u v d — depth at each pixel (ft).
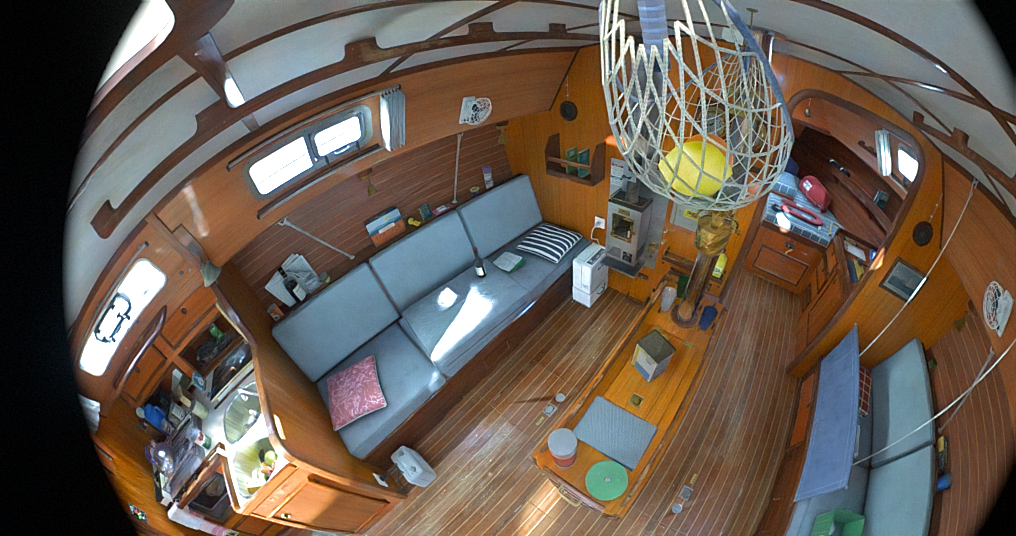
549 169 6.487
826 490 2.169
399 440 4.533
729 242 5.118
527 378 6.233
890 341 3.268
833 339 4.347
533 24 2.413
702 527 3.519
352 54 1.265
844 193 6.596
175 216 1.309
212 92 0.554
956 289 1.749
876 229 5.056
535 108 5.649
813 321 5.392
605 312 7.547
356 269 4.975
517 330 6.564
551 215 8.059
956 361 1.572
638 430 3.119
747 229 4.712
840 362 3.732
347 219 5.365
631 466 2.794
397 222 6.007
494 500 4.242
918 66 0.408
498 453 4.960
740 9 1.145
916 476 1.199
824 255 6.052
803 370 5.240
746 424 4.900
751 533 3.163
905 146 2.363
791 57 2.555
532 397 5.883
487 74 4.089
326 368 4.637
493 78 4.246
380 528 3.517
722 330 6.810
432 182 6.567
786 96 2.986
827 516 1.965
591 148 5.945
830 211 7.221
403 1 0.912
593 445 3.027
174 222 1.322
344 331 4.877
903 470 1.549
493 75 4.184
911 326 2.786
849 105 2.325
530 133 6.730
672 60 3.796
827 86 2.435
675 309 4.469
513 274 6.708
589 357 6.570
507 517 3.999
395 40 1.652
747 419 4.978
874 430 2.782
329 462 2.745
